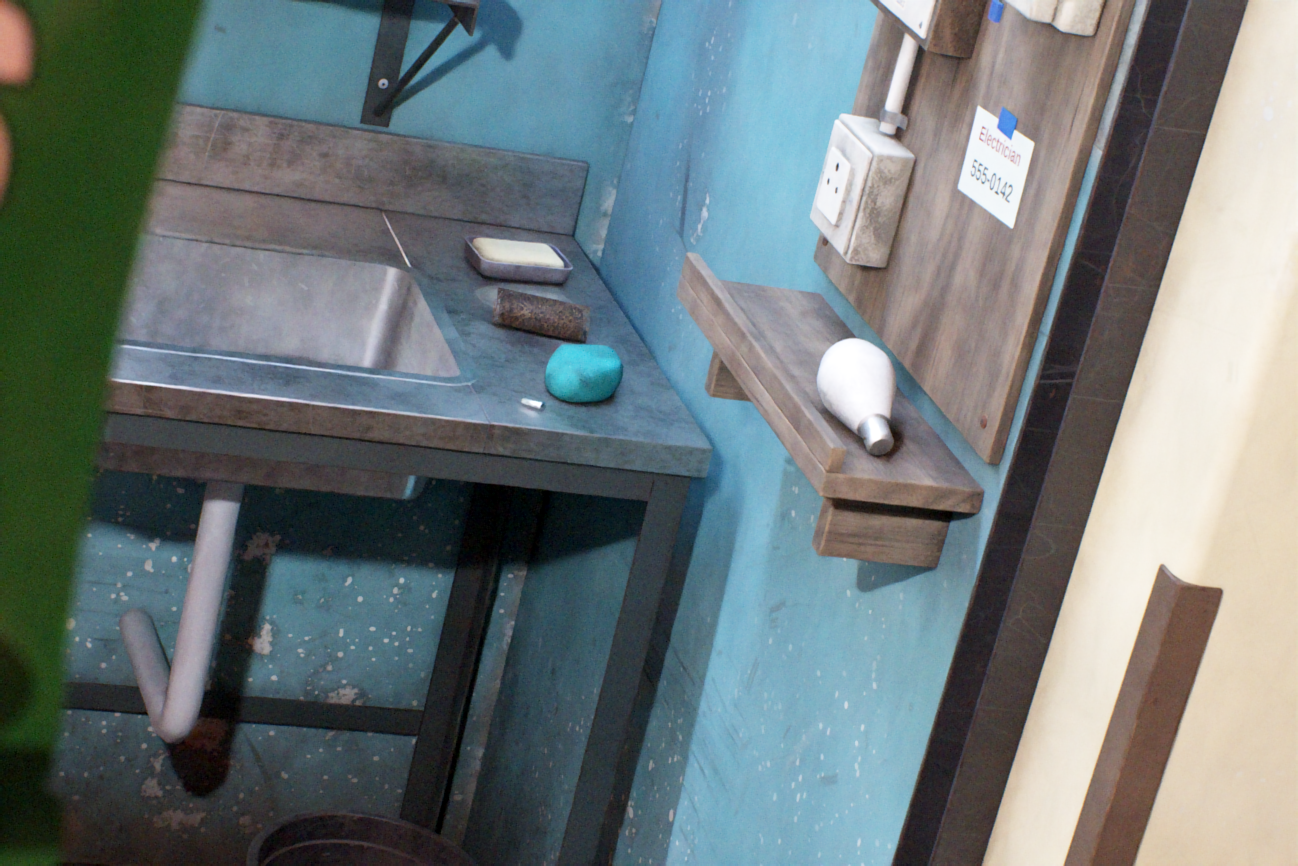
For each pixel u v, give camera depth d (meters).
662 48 3.053
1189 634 1.946
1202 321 1.943
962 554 2.249
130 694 3.224
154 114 0.211
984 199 2.250
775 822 2.541
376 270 2.913
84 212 0.209
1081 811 2.021
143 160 0.212
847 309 2.513
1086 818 2.013
